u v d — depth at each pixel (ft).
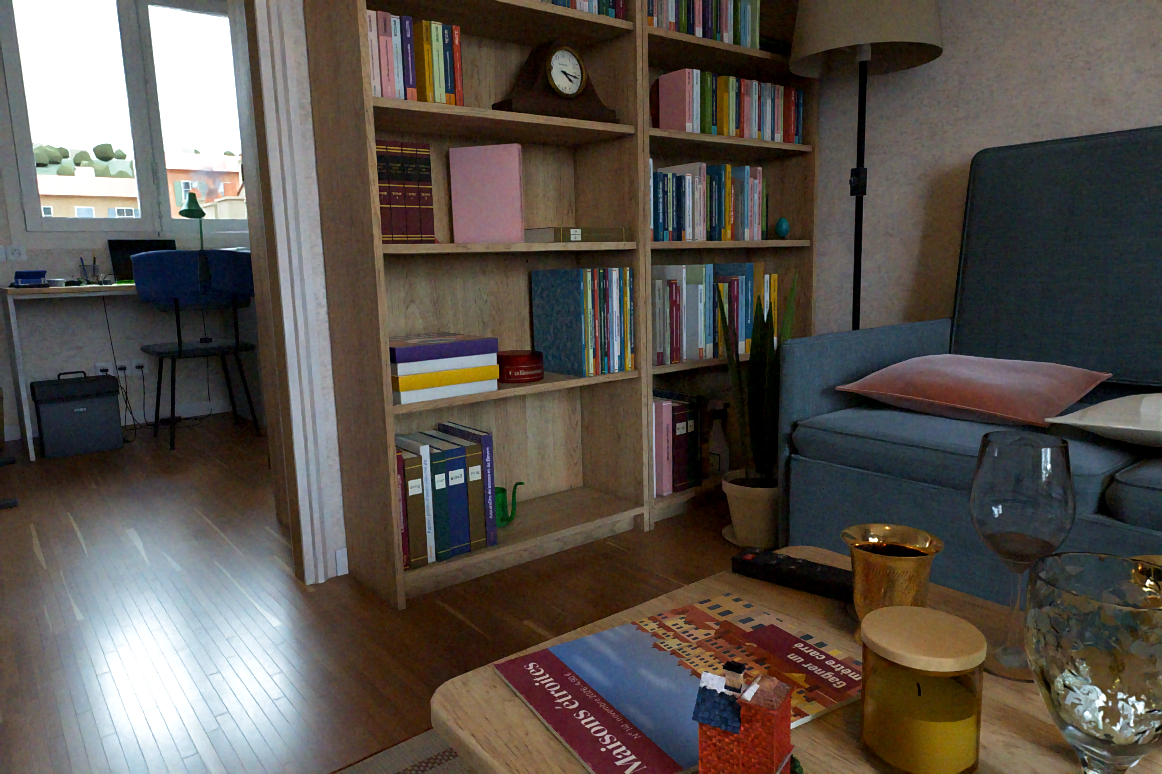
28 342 12.566
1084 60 6.656
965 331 7.094
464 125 6.314
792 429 5.902
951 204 7.665
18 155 12.214
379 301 5.582
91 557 7.256
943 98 7.609
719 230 7.896
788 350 5.818
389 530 5.888
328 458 6.512
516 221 6.574
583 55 7.373
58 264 12.705
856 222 7.656
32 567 7.055
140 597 6.330
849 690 2.139
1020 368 5.671
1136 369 6.078
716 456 8.436
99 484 9.760
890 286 8.263
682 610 2.648
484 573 6.566
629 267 7.139
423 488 6.040
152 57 13.205
